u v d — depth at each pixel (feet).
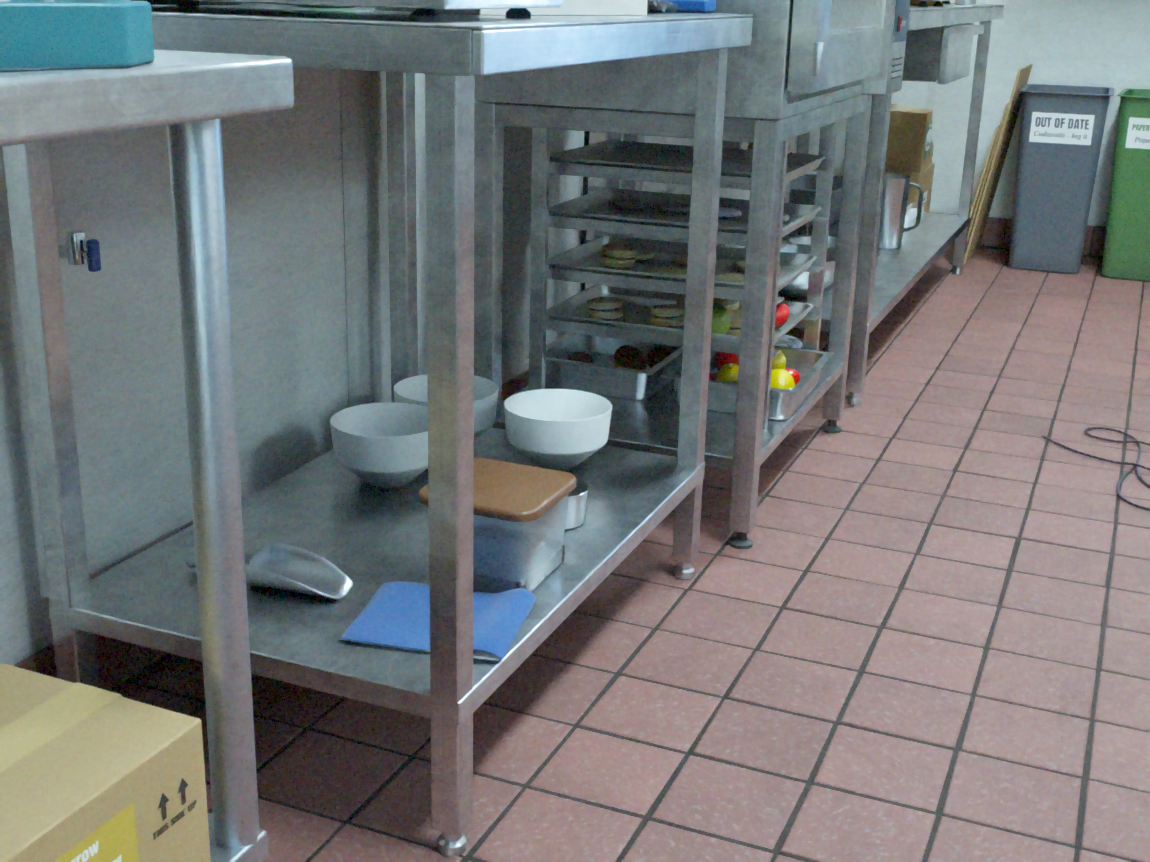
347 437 6.572
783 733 5.914
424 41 4.104
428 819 5.246
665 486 6.908
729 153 9.031
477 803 5.356
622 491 6.825
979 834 5.238
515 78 7.506
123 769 3.464
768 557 7.729
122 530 6.054
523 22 4.381
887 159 16.078
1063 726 6.026
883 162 10.000
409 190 7.451
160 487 6.256
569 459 6.967
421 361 8.416
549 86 7.441
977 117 15.004
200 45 4.420
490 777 5.543
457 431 4.491
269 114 6.617
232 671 3.797
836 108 8.320
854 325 10.398
